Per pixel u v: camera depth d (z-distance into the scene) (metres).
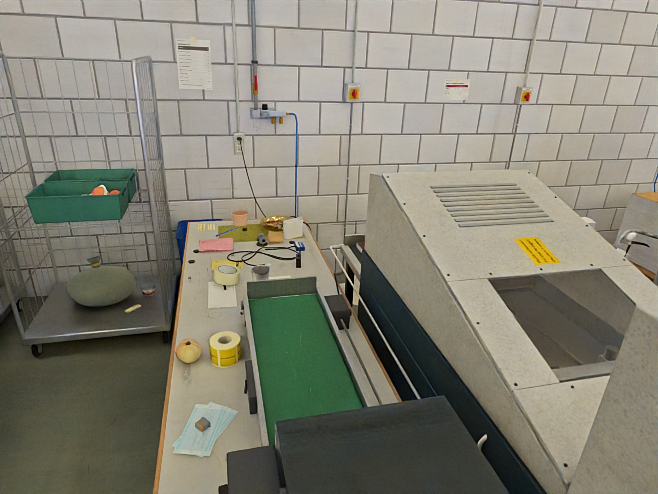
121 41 2.726
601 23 3.413
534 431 0.926
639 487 0.671
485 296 1.215
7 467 1.955
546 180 3.877
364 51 3.085
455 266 1.303
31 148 2.845
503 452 1.009
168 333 2.782
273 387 1.277
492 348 1.074
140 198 3.136
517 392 0.983
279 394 1.252
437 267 1.298
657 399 0.634
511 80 3.427
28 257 3.112
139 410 2.285
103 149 2.946
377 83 3.195
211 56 2.875
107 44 2.716
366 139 3.344
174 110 2.952
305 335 1.513
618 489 0.709
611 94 3.684
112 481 1.912
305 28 2.945
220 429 1.238
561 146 3.773
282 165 3.273
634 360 0.666
